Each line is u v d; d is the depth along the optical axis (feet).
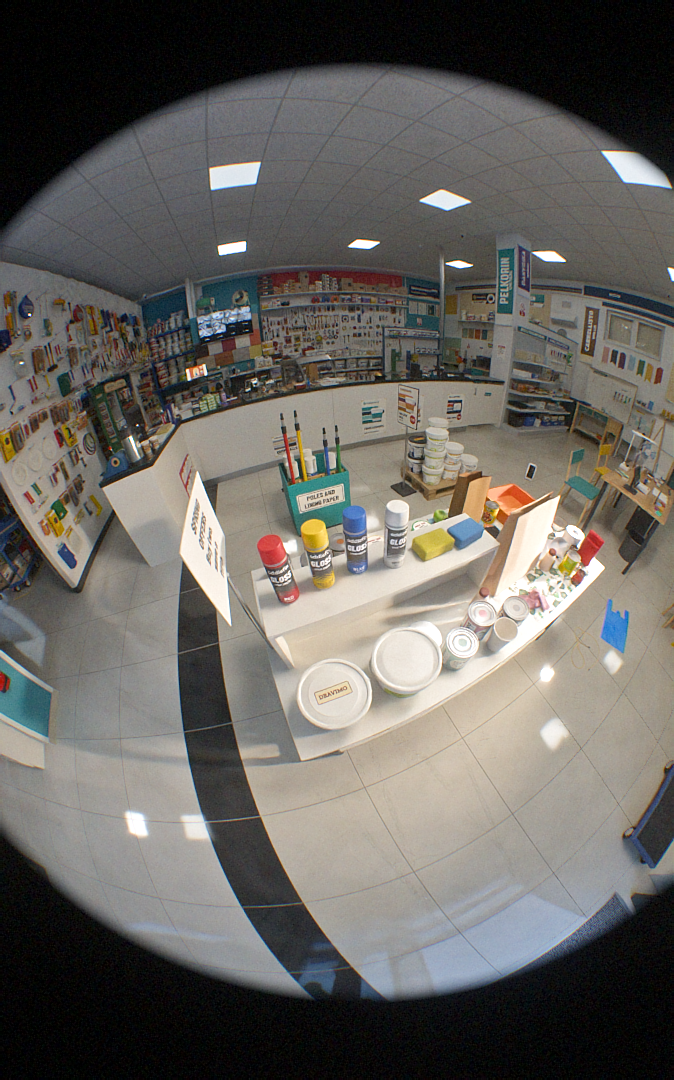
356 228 9.480
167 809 2.172
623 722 2.886
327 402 10.945
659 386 8.746
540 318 15.503
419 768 3.333
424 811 2.685
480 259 12.772
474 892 1.148
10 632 3.747
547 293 13.287
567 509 8.781
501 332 12.290
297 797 2.930
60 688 3.287
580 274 8.699
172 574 6.870
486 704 4.110
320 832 2.425
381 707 2.230
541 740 3.287
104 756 2.518
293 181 3.914
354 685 1.966
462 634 2.414
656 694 2.957
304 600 2.325
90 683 3.776
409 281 21.638
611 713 3.173
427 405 13.021
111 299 7.065
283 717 4.118
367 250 13.607
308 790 3.051
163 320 15.158
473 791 2.840
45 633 4.398
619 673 3.802
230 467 10.857
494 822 2.266
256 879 1.462
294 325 21.176
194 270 10.978
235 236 7.948
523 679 4.364
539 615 2.848
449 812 2.603
